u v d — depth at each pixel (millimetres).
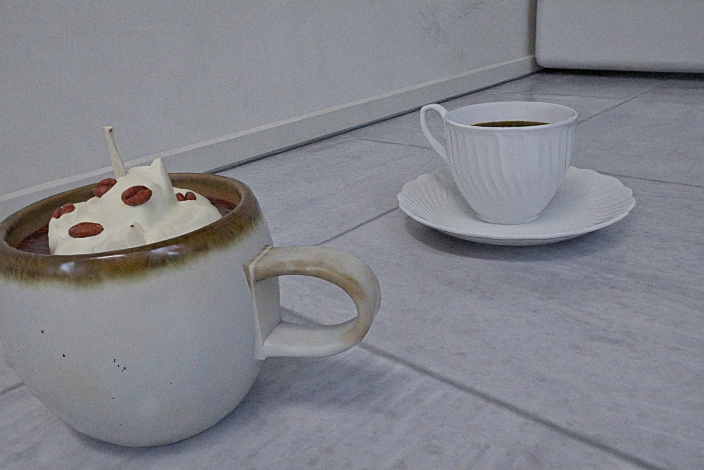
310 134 658
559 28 919
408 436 226
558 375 254
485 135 359
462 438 223
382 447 222
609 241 373
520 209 381
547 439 220
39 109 461
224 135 587
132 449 230
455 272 349
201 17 544
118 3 488
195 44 545
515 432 224
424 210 417
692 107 690
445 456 216
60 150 478
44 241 228
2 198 448
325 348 215
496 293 322
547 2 918
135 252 188
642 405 233
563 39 920
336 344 213
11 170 455
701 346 266
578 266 345
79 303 187
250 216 220
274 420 240
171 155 541
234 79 582
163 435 219
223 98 578
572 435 221
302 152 626
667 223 392
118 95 503
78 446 234
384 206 459
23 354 199
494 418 232
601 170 502
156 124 533
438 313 307
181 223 219
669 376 248
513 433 224
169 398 205
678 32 815
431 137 427
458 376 258
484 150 364
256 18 587
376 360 273
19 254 192
